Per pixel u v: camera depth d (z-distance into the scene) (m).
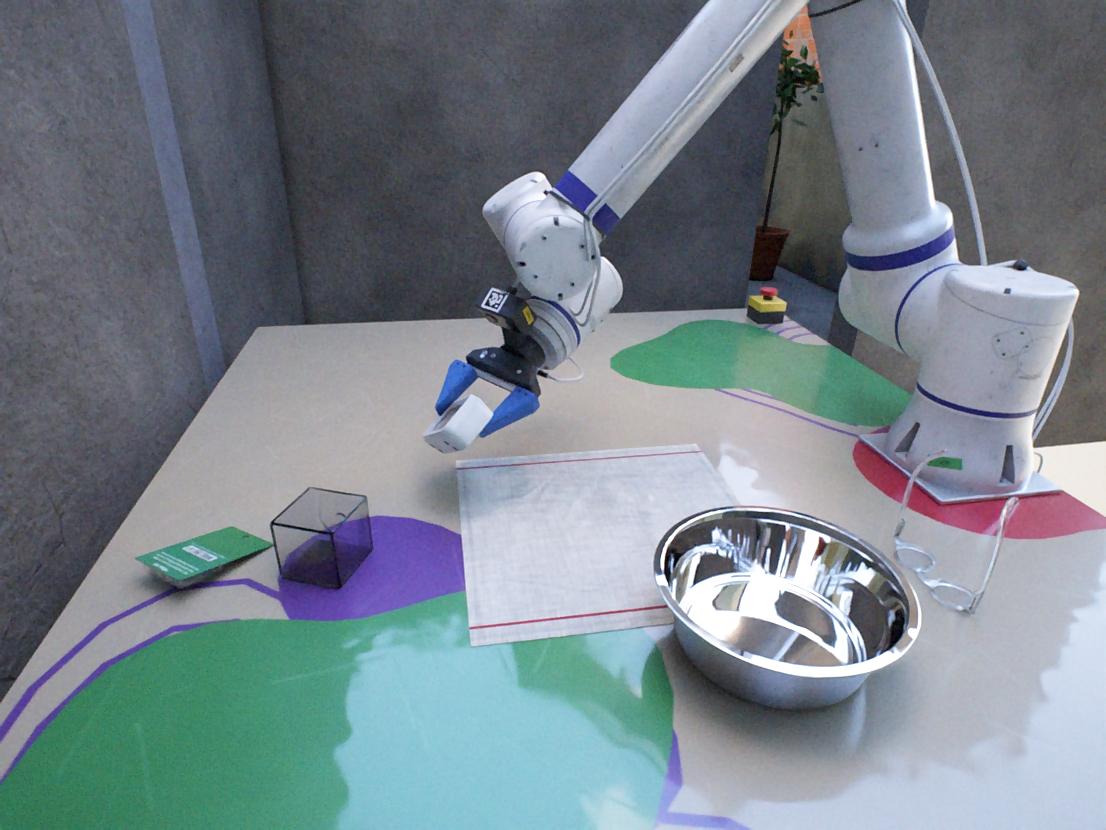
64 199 0.897
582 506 0.906
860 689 0.633
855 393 1.274
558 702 0.614
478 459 1.016
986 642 0.690
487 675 0.641
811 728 0.593
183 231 1.344
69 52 0.932
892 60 0.878
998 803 0.530
